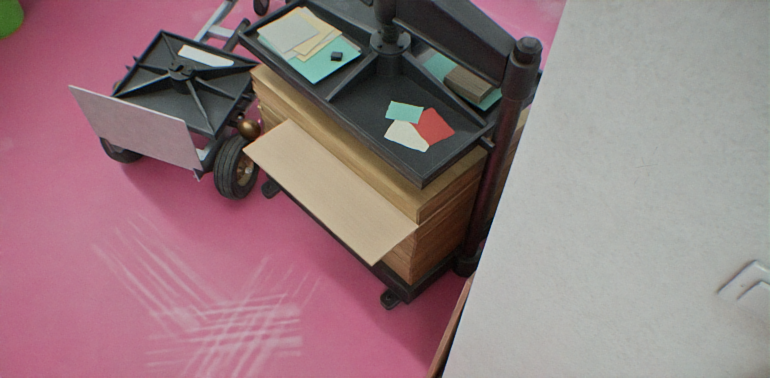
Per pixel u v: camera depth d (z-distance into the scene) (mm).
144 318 2086
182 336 2048
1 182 2404
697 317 867
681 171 712
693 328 889
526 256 1038
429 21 1472
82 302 2123
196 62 2242
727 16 563
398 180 1676
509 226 1009
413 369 1970
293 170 1796
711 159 675
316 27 1792
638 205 792
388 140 1592
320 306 2095
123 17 2902
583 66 700
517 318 1211
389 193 1692
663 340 955
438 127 1609
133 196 2357
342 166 1800
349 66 1736
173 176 2404
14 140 2516
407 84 1694
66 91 2656
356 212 1713
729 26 568
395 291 2076
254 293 2127
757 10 545
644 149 725
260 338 2038
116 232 2272
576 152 798
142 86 2151
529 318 1179
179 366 1993
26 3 2966
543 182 880
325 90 1690
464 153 1567
